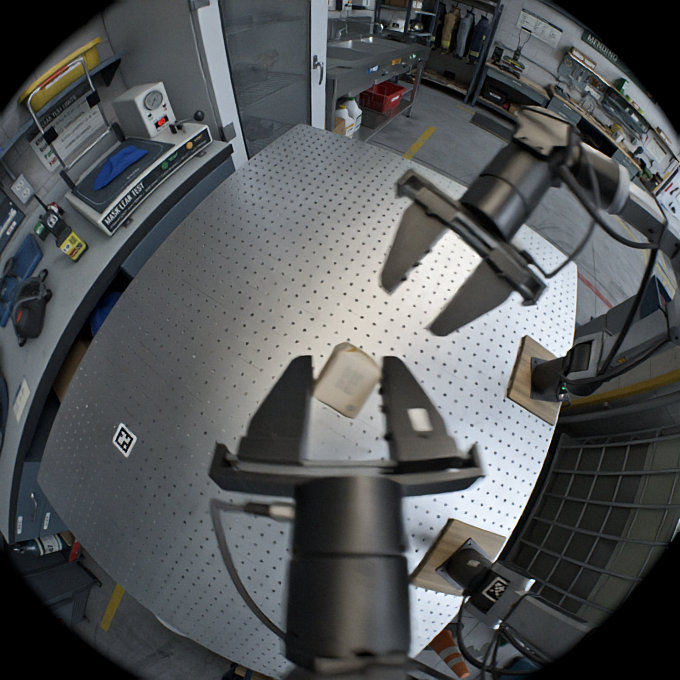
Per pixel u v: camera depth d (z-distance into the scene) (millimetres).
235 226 569
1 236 424
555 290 554
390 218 589
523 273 171
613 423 904
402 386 171
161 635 707
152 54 419
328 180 626
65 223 550
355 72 1007
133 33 309
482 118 2474
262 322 508
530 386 460
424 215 194
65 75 233
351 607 64
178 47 395
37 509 404
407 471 134
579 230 1900
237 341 483
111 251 547
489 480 411
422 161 1976
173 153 581
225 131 716
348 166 648
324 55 782
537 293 173
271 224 572
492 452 429
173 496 383
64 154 549
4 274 469
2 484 282
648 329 193
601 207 153
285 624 66
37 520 392
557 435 1203
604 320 1106
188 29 330
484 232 184
